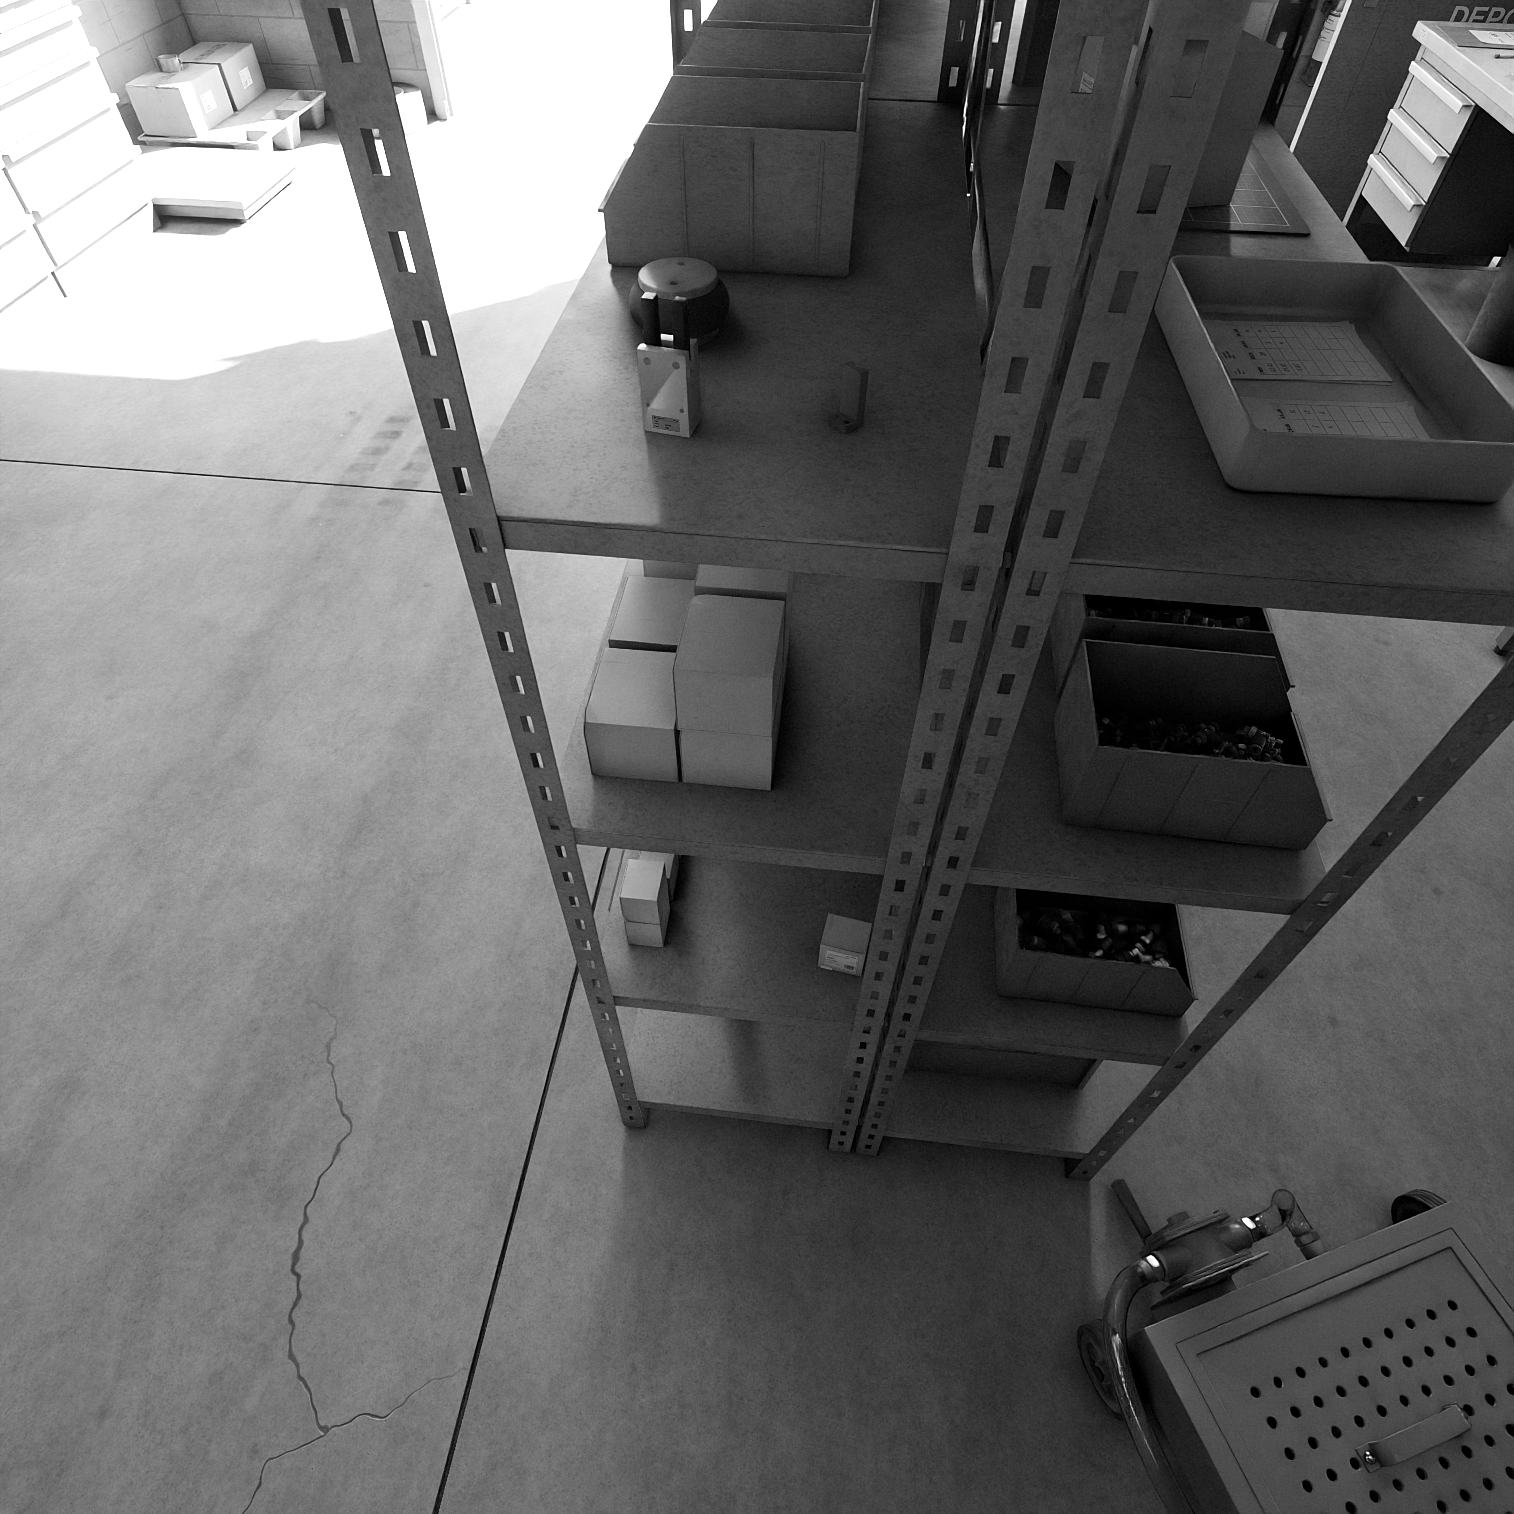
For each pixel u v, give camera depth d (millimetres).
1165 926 1322
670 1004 1261
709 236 913
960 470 717
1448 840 2045
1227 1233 1360
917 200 1062
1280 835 939
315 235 4071
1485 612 644
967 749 804
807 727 1060
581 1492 1319
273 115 4733
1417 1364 1270
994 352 544
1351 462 672
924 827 895
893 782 1010
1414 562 648
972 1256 1514
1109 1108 1668
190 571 2609
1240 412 684
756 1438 1360
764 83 937
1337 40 3251
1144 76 442
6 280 3372
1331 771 2169
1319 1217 1554
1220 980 1829
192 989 1805
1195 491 701
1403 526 675
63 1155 1607
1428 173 2903
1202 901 940
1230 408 701
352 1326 1447
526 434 746
